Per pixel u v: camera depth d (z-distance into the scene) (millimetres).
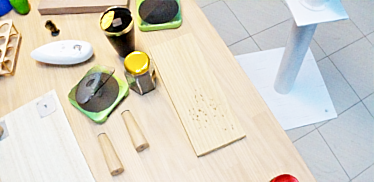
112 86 947
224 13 2175
